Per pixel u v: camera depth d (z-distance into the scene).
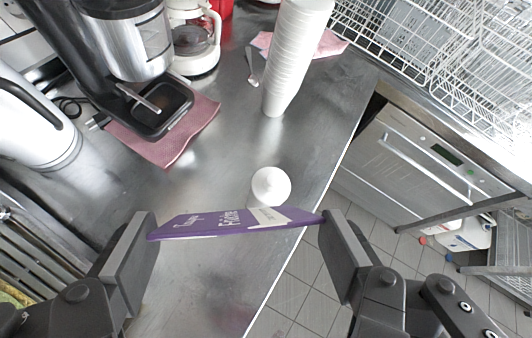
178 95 0.499
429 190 1.019
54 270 0.266
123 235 0.082
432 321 0.066
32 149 0.366
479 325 0.056
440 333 0.070
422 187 1.030
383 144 0.888
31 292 0.254
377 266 0.076
